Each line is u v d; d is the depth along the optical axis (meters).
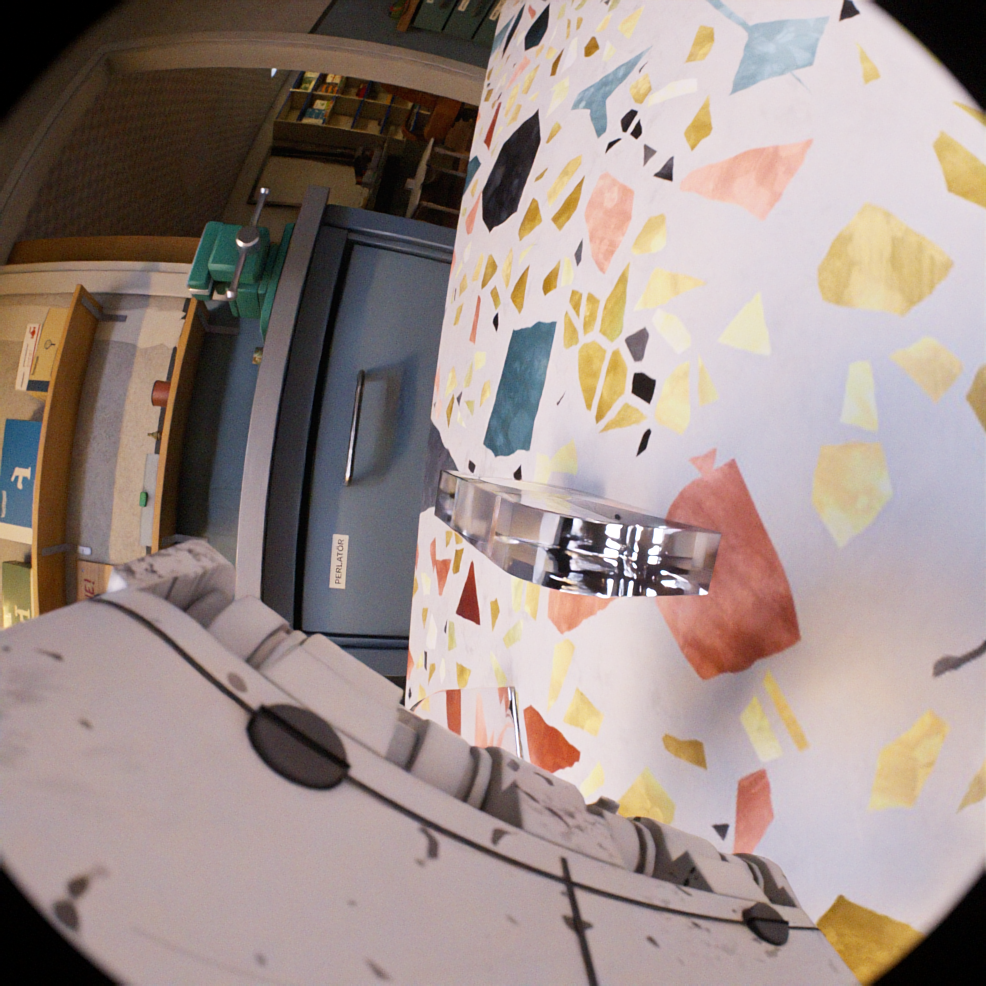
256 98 3.584
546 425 0.254
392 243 0.678
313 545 0.642
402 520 0.691
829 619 0.098
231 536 1.074
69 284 0.852
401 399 0.692
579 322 0.231
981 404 0.062
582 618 0.204
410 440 0.697
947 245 0.064
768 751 0.106
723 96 0.130
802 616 0.106
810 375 0.110
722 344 0.143
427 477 0.470
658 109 0.170
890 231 0.080
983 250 0.054
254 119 3.894
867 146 0.079
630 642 0.172
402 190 3.404
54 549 0.813
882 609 0.084
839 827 0.076
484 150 0.440
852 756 0.081
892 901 0.050
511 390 0.302
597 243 0.219
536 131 0.308
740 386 0.135
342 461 0.659
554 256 0.263
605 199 0.214
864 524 0.093
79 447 0.905
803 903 0.074
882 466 0.089
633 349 0.189
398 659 0.664
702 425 0.150
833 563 0.100
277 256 0.573
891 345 0.085
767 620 0.117
